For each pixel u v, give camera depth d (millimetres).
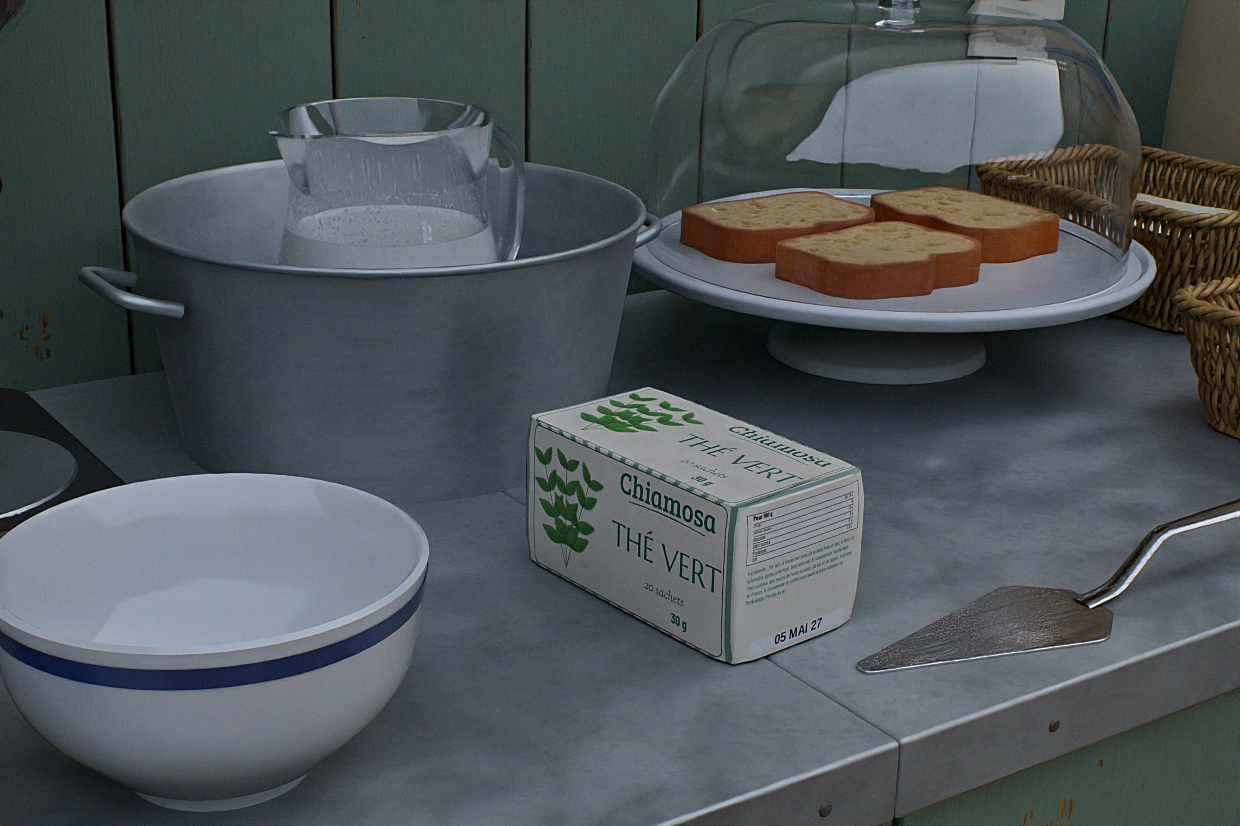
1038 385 1002
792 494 669
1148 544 743
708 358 1036
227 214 952
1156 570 768
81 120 936
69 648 518
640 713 641
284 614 643
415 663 673
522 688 657
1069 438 922
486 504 822
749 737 627
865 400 972
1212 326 909
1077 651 694
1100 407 969
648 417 744
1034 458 893
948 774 646
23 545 594
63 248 950
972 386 998
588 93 1105
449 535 787
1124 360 1050
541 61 1080
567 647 688
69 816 570
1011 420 946
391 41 1021
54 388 962
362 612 540
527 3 1067
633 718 637
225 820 570
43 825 565
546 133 1096
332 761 605
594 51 1099
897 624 713
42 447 830
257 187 965
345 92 1015
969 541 793
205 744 529
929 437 919
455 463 818
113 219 961
